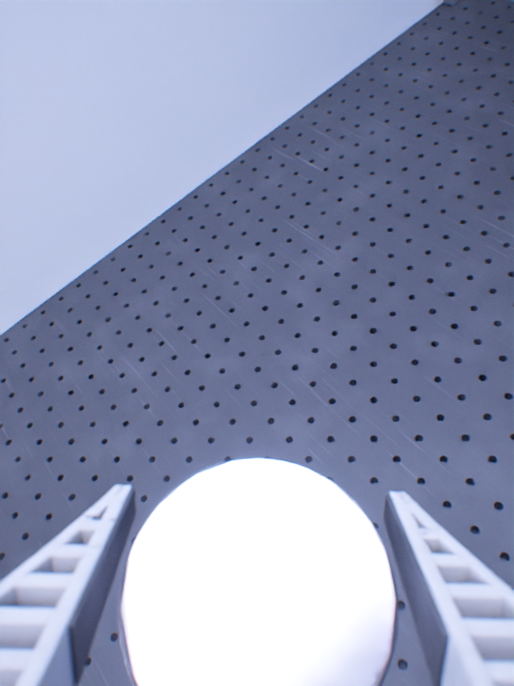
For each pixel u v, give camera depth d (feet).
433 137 2.081
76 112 1.803
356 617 0.399
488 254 1.734
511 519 1.311
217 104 2.113
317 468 1.499
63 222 1.995
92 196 2.007
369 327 1.700
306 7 2.114
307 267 1.893
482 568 0.380
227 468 0.449
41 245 1.992
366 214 1.956
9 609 0.332
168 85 1.947
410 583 0.396
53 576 0.362
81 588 0.352
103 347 1.932
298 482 0.444
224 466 0.450
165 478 1.609
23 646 0.328
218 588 0.408
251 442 1.633
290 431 1.579
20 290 2.042
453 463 1.415
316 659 0.387
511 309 1.610
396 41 2.475
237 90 2.133
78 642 0.334
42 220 1.941
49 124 1.772
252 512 0.433
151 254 2.127
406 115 2.188
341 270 1.848
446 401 1.509
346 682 0.380
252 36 2.042
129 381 1.822
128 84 1.857
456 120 2.100
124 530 0.444
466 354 1.569
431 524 0.431
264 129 2.321
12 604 0.354
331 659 0.387
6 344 2.063
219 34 1.957
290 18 2.098
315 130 2.281
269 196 2.135
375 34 2.403
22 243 1.943
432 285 1.724
